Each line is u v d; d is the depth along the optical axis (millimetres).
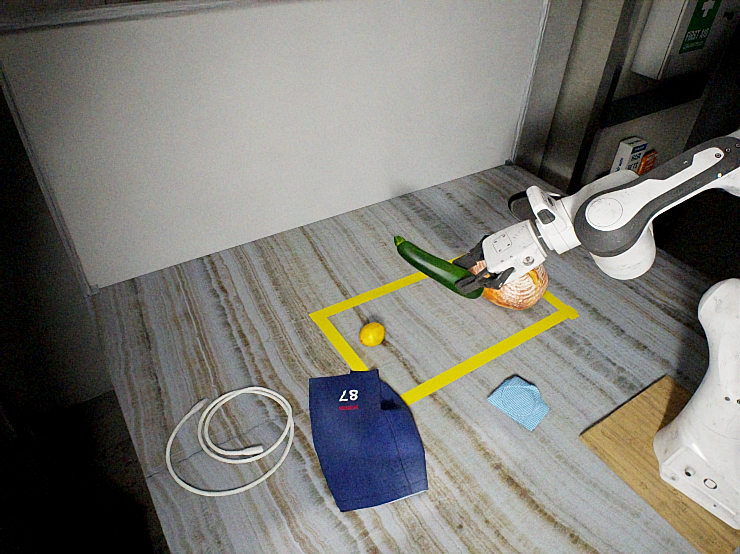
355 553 880
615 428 1081
